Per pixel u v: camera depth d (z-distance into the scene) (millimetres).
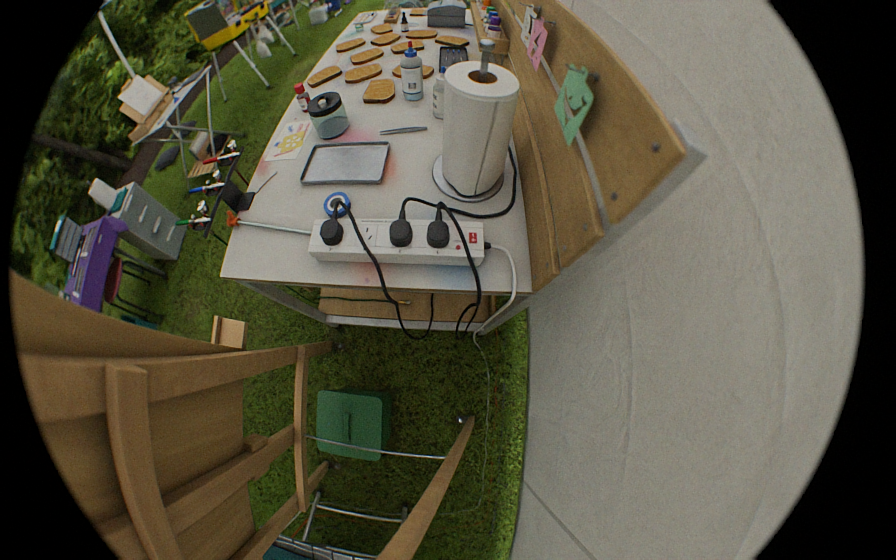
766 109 85
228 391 332
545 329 895
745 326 167
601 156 231
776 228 117
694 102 214
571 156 301
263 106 1758
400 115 612
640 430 337
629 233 449
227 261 482
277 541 434
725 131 172
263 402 1054
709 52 137
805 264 73
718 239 223
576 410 596
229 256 486
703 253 255
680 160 129
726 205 201
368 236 449
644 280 402
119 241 1358
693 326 268
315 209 520
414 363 1144
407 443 1011
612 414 439
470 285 469
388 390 1103
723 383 186
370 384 1102
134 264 935
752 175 145
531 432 881
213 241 1339
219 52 2701
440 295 1039
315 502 835
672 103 264
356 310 1017
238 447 326
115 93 921
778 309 114
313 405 1047
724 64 122
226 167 1526
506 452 1006
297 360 654
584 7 408
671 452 242
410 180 541
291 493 881
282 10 1997
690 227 280
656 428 298
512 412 1069
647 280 393
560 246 349
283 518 387
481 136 373
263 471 372
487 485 941
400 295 1038
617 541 249
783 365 91
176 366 193
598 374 529
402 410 1058
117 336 117
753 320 154
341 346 1147
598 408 497
